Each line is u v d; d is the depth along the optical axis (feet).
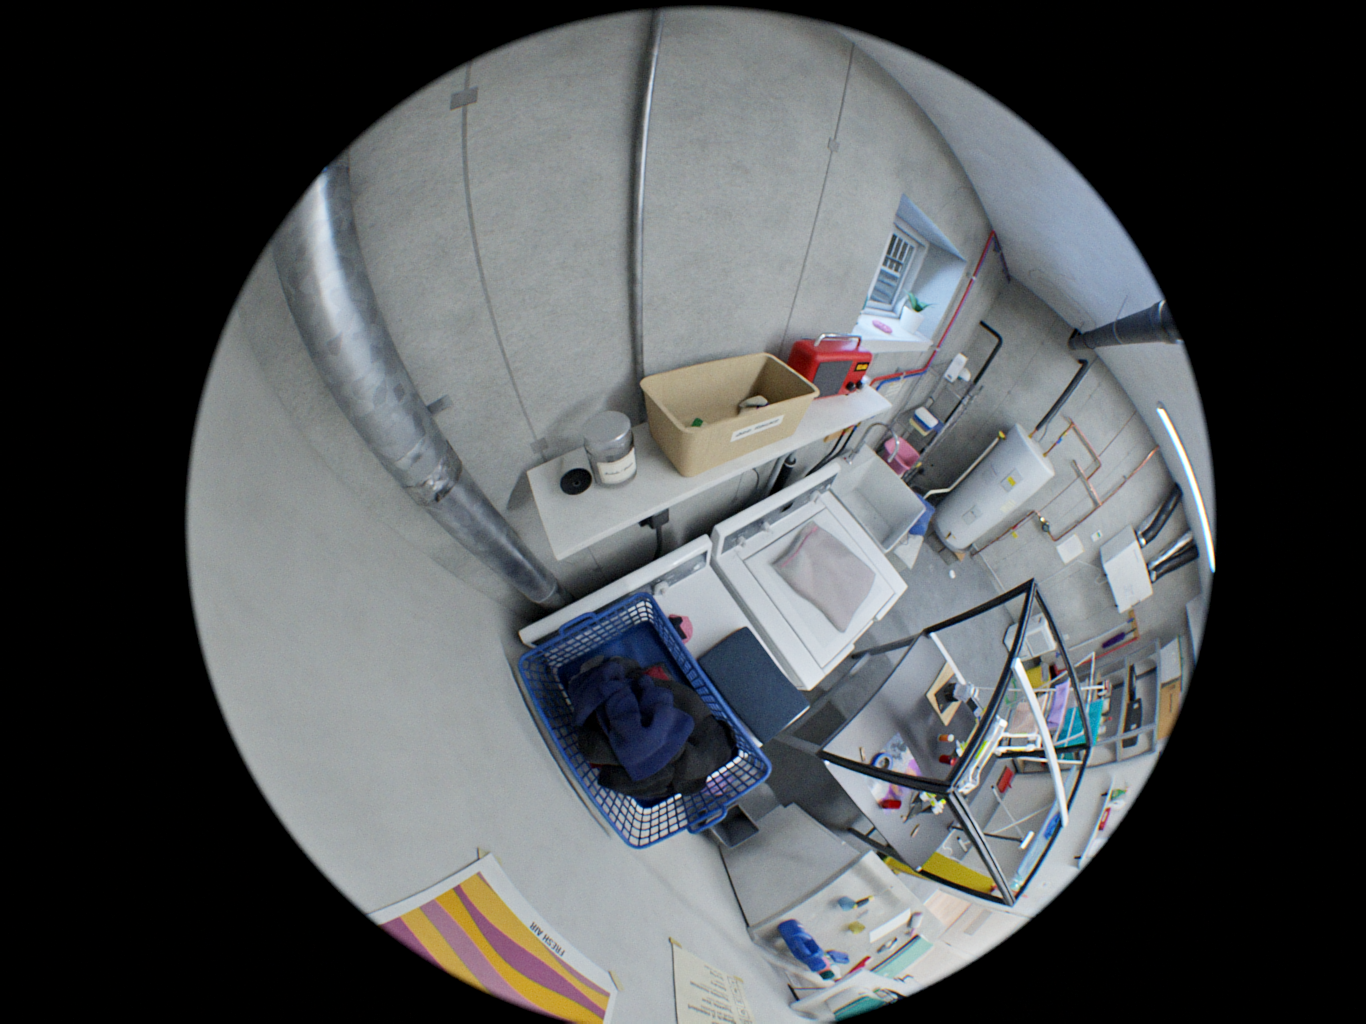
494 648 2.005
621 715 1.500
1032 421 4.300
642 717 1.559
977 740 1.119
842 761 2.321
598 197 0.673
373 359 0.467
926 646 3.662
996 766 3.666
